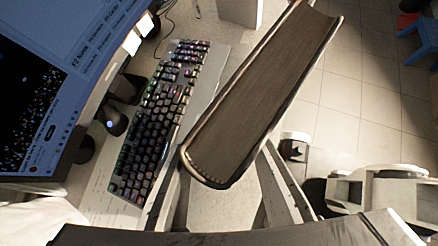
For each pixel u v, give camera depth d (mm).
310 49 77
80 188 355
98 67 288
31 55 178
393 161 842
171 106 336
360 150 911
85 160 346
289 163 816
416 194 252
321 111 1042
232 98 77
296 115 1072
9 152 181
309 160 818
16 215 218
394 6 1177
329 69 1121
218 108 77
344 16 1246
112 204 324
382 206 323
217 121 76
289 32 78
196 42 380
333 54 1152
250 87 77
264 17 401
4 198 367
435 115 837
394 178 316
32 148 210
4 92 161
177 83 368
